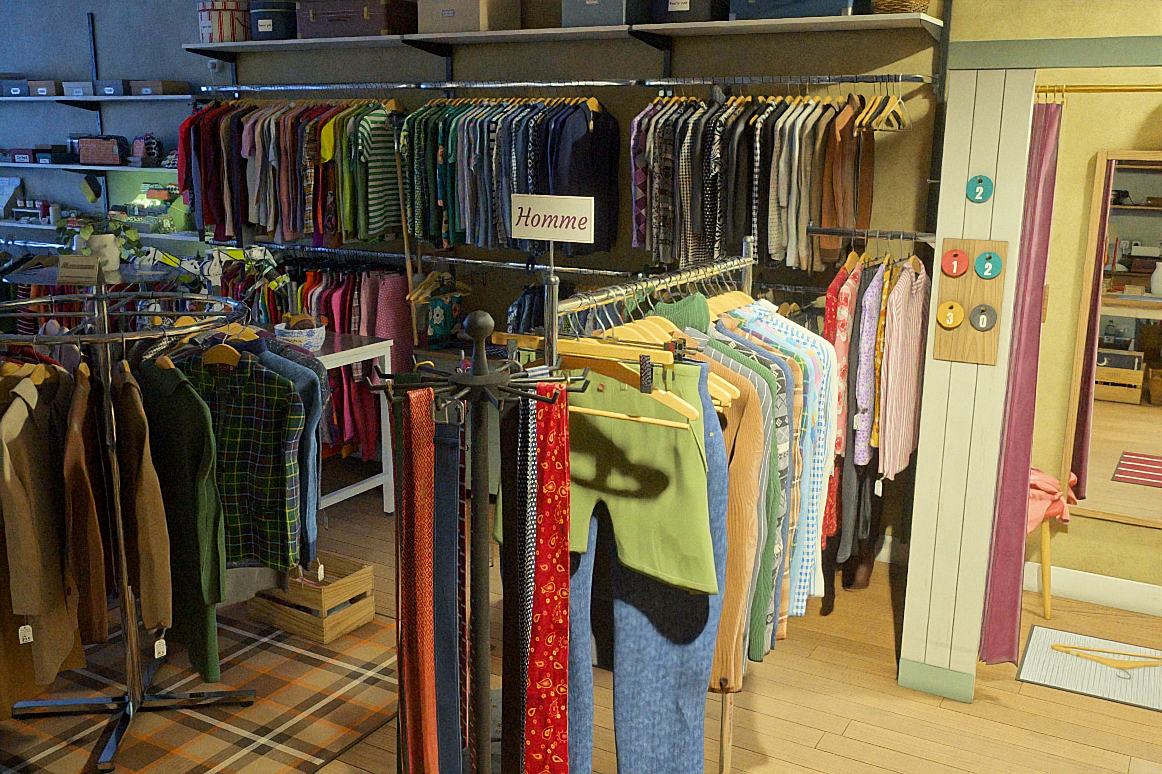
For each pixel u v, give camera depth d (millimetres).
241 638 4046
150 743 3351
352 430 5685
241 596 3719
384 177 5374
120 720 3399
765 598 2190
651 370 1815
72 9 6801
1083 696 3700
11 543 2773
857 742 3406
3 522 2929
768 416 2036
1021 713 3587
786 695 3687
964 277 3388
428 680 1639
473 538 1679
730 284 4658
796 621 4247
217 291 4655
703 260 4641
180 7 6341
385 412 5230
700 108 4459
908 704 3637
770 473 2089
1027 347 3434
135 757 3276
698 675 2020
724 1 4475
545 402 1528
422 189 5100
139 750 3313
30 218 7264
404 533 1585
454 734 1612
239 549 3293
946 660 3665
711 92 4454
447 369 5341
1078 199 4194
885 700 3661
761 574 2145
